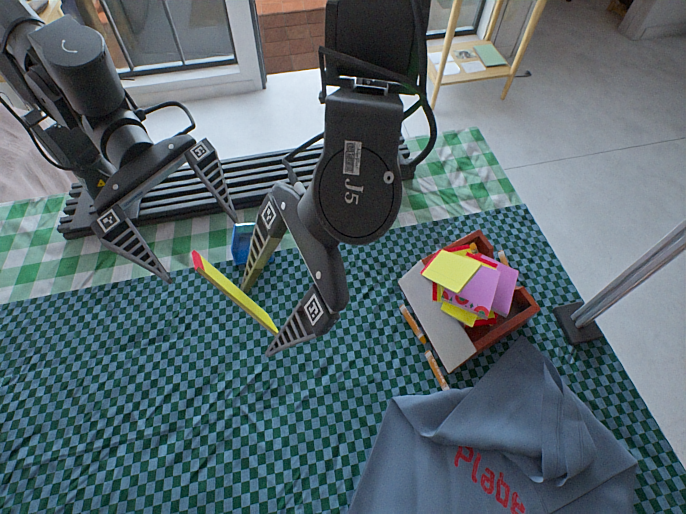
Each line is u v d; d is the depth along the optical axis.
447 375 0.527
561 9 2.874
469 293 0.512
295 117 2.127
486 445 0.459
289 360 0.541
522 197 1.762
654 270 0.432
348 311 0.584
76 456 0.473
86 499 0.446
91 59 0.320
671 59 2.448
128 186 0.359
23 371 0.535
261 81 2.244
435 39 2.380
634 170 1.859
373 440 0.480
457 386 0.518
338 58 0.205
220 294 0.604
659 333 1.371
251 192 0.692
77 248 0.660
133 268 0.635
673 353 1.328
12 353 0.550
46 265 0.640
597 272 1.522
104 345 0.556
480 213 0.697
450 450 0.471
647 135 2.012
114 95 0.357
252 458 0.470
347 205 0.195
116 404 0.508
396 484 0.451
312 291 0.292
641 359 1.317
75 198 0.687
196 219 0.696
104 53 0.333
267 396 0.512
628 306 1.434
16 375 0.532
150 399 0.511
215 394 0.514
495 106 2.171
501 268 0.543
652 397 1.243
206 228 0.683
